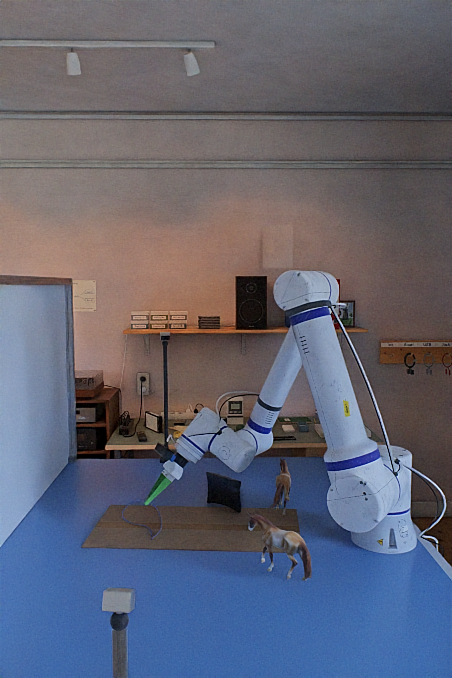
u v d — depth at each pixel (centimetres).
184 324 387.3
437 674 122.2
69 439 269.8
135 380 407.7
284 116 392.4
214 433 190.9
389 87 343.8
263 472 253.6
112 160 393.7
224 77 326.1
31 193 394.2
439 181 400.9
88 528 196.0
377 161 396.2
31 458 214.2
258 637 135.2
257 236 400.9
